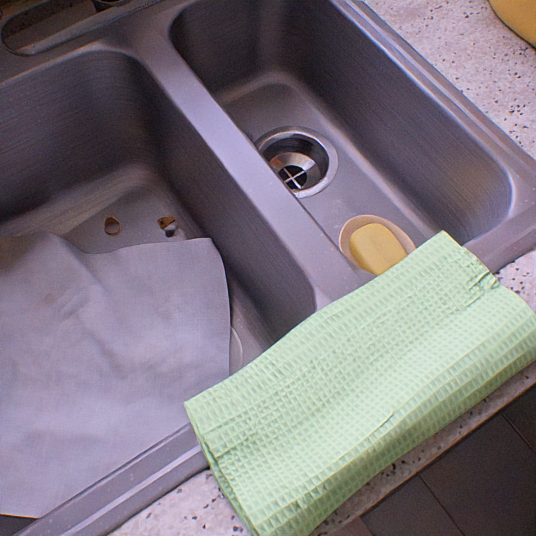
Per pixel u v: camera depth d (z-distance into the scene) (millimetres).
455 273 450
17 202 671
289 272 490
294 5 655
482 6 601
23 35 568
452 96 542
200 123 530
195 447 400
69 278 647
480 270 450
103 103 632
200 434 392
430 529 1215
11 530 553
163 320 641
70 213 709
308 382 413
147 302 654
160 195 720
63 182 688
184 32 622
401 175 654
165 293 647
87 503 384
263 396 408
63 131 632
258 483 374
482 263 453
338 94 683
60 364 616
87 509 382
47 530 376
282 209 487
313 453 380
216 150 515
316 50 675
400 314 437
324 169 694
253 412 403
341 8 598
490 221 538
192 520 381
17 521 556
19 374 621
